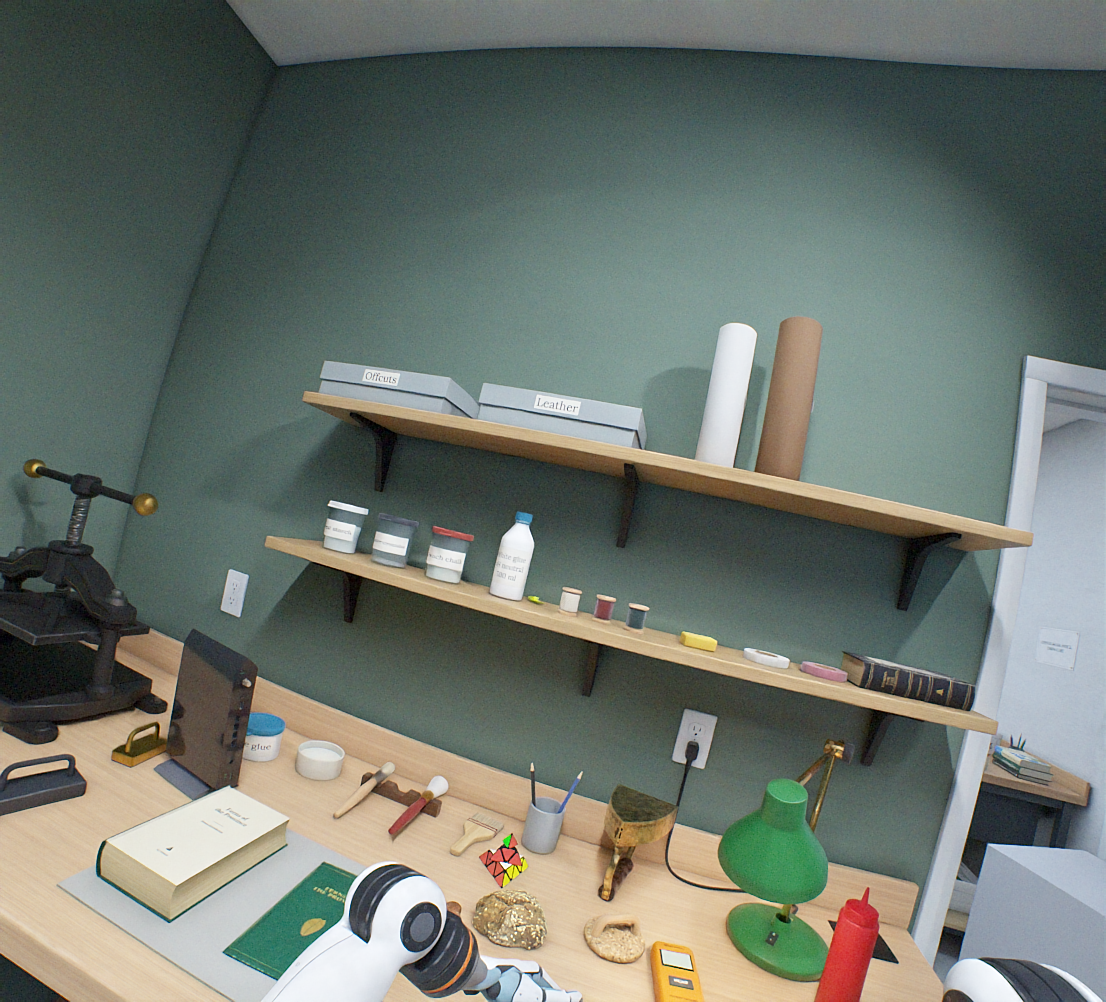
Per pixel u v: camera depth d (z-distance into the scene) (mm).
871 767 975
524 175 1286
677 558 1105
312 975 317
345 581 1204
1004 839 2161
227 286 1462
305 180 1446
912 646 985
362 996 316
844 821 973
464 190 1318
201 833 686
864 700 810
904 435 1031
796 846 592
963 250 1038
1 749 791
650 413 1151
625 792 981
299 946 594
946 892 902
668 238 1186
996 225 1027
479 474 1218
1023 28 976
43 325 1125
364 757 1169
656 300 1175
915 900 923
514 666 1153
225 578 1343
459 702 1170
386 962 334
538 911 749
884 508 837
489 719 1151
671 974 669
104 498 1373
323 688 1245
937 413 1020
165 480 1430
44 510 1216
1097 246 977
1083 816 2026
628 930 765
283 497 1328
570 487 1170
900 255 1068
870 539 1026
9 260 1032
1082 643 2264
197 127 1360
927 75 1093
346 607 1225
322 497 1301
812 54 1157
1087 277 975
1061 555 2539
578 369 1196
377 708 1210
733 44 1189
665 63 1242
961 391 1013
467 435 1067
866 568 1022
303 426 1338
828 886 935
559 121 1285
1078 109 1013
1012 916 1331
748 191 1157
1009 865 1377
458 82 1372
